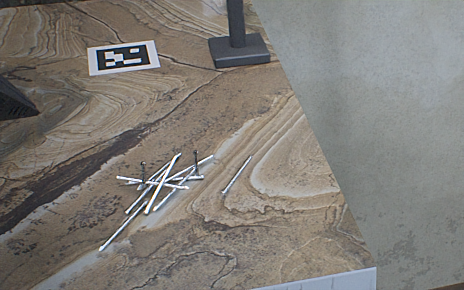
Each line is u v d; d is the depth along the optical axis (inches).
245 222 24.33
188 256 22.94
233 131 28.98
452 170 60.25
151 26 37.16
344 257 22.93
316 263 22.69
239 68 33.41
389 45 52.84
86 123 29.44
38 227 24.07
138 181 25.53
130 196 25.47
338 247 23.31
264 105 30.67
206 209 24.89
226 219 24.45
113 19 37.86
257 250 23.18
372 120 55.62
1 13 38.44
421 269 64.85
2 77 21.76
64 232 23.87
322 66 52.15
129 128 29.14
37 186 25.93
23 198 25.36
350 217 24.56
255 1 48.39
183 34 36.39
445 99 56.55
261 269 22.46
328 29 50.87
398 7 51.54
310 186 25.99
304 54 51.29
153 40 35.81
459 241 64.46
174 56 34.39
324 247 23.31
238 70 33.25
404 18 52.10
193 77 32.68
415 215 61.53
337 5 50.17
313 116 53.98
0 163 27.10
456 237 64.12
